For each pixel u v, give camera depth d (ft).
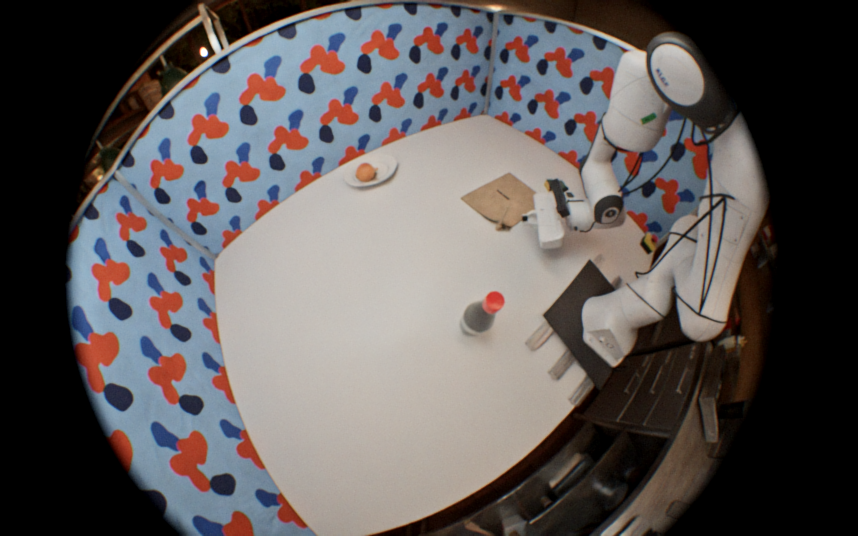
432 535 1.669
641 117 0.387
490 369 1.470
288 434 1.243
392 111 2.452
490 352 1.530
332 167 2.665
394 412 1.366
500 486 2.623
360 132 2.470
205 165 1.295
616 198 1.005
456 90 2.618
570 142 2.342
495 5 2.012
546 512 1.173
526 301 1.690
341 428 1.302
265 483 0.861
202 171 1.308
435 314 1.700
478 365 1.493
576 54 1.148
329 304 1.789
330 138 2.270
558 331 1.434
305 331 1.683
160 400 0.458
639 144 0.517
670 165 1.047
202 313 1.528
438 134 2.976
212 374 1.244
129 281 0.514
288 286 1.897
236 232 2.264
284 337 1.660
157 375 0.553
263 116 1.440
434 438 1.257
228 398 1.266
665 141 0.935
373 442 1.252
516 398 1.343
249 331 1.689
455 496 0.991
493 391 1.390
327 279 1.903
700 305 0.315
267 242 2.198
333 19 0.896
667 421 0.853
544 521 1.080
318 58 1.260
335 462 1.153
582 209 1.382
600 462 1.387
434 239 2.024
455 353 1.549
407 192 2.345
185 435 0.500
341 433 1.282
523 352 1.502
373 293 1.813
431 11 1.191
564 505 1.160
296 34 0.852
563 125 2.238
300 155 2.184
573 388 1.302
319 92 1.645
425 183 2.400
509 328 1.601
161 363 0.657
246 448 1.022
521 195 2.236
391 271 1.898
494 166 2.517
